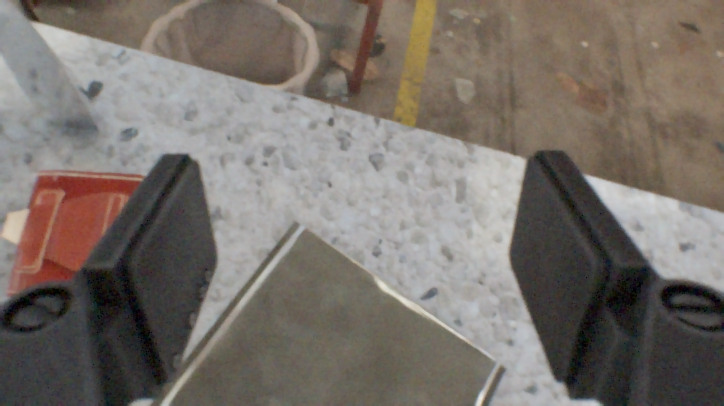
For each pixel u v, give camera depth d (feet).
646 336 0.214
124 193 1.792
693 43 7.070
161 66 2.210
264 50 4.322
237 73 4.627
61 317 0.229
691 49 7.016
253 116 2.180
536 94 6.283
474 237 2.108
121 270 0.255
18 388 0.197
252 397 1.697
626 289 0.249
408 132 2.265
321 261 1.921
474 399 1.807
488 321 1.973
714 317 0.224
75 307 0.234
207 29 4.067
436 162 2.225
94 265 0.247
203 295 0.359
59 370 0.204
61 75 1.691
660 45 6.956
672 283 0.241
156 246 0.282
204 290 0.367
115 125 2.067
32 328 0.227
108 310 0.257
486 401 1.846
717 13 7.399
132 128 2.073
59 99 1.835
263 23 3.975
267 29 4.031
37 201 1.742
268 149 2.127
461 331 1.941
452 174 2.213
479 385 1.828
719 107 6.658
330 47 6.095
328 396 1.733
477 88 6.181
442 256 2.052
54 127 2.024
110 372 0.253
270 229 1.989
